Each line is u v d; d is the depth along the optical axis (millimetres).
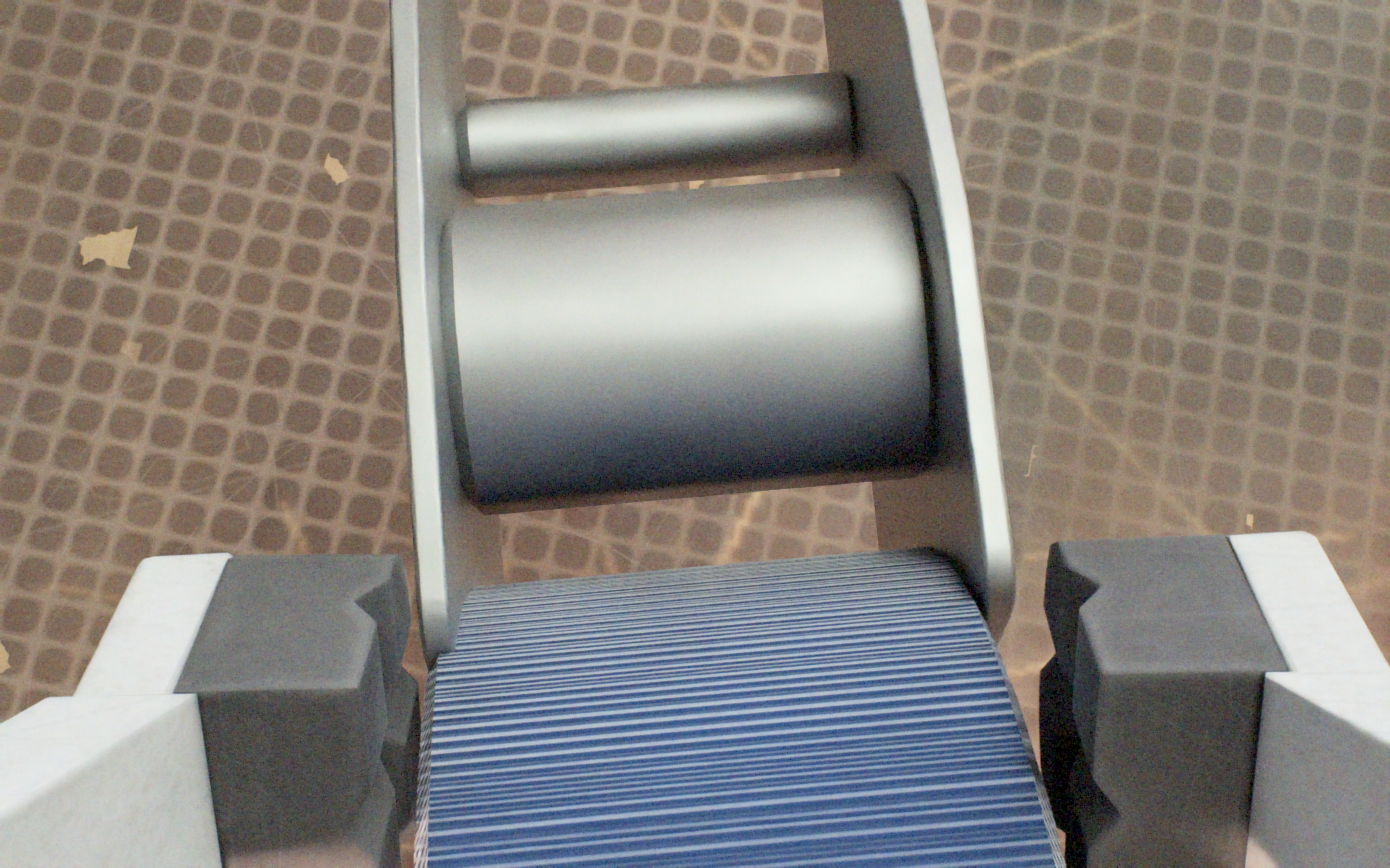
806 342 140
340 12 276
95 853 104
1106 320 266
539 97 174
